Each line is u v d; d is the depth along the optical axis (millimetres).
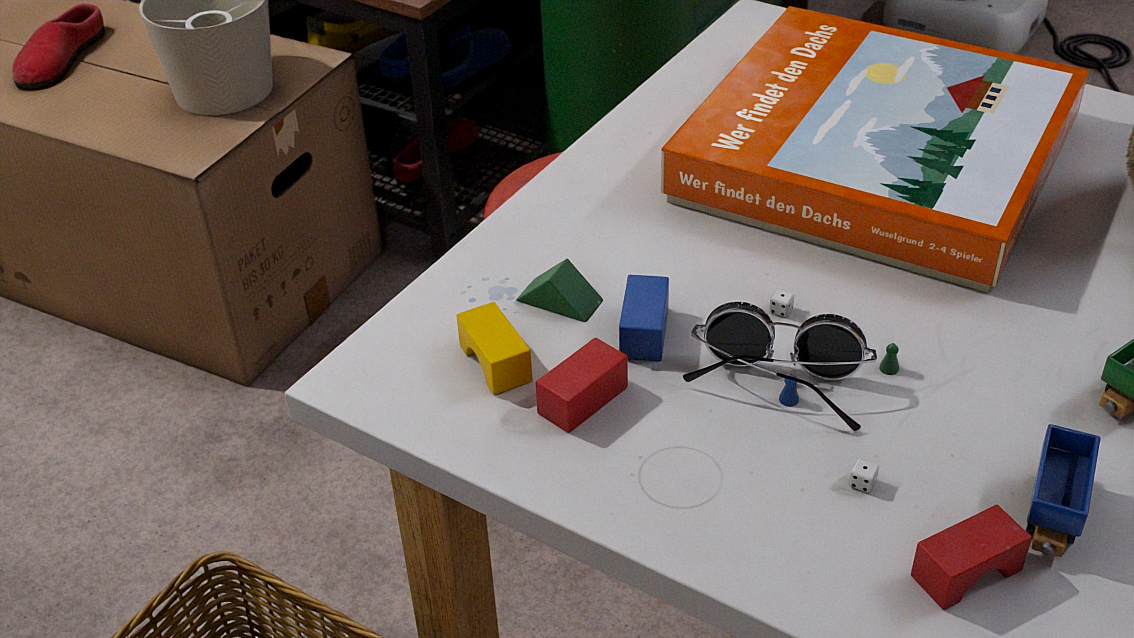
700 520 877
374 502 1570
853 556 849
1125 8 2477
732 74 1219
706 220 1141
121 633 1190
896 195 1060
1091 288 1052
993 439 926
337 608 1450
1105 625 801
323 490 1587
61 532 1548
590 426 949
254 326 1708
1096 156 1199
